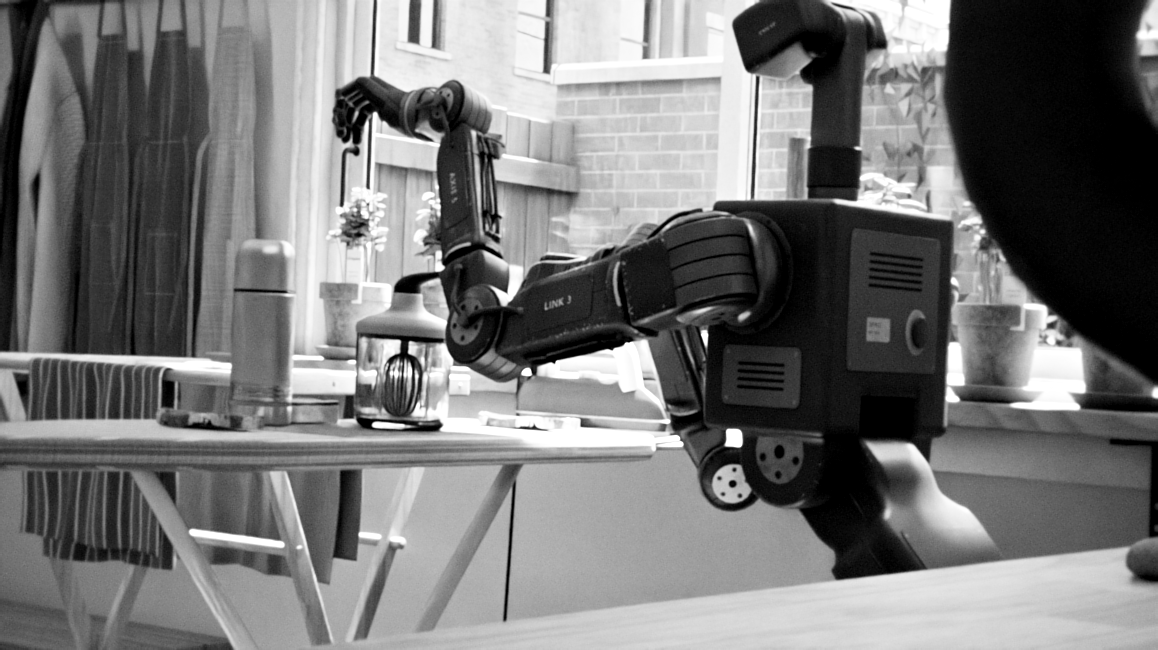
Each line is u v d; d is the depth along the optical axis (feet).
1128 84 0.965
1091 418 9.175
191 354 13.361
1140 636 2.913
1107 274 0.929
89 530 10.541
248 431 8.218
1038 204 0.949
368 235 12.093
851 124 7.896
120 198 13.857
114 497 10.460
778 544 10.877
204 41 13.656
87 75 14.352
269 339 8.634
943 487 10.313
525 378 10.480
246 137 13.178
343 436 8.150
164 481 10.357
